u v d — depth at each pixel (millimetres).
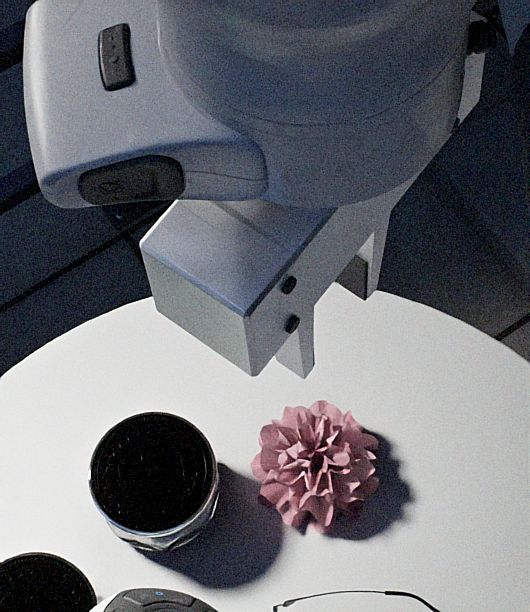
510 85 2144
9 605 1041
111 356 1178
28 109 457
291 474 1098
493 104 2132
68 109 449
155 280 501
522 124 350
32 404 1164
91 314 2023
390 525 1111
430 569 1096
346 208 495
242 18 379
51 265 2057
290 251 481
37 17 468
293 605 1089
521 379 1155
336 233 501
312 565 1101
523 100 348
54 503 1130
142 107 441
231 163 438
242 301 474
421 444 1136
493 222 1992
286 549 1107
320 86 405
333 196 450
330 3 368
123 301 2029
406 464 1130
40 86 456
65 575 1048
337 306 1188
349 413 1117
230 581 1099
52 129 449
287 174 441
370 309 1185
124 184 452
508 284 2013
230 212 487
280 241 482
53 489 1135
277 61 398
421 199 2073
